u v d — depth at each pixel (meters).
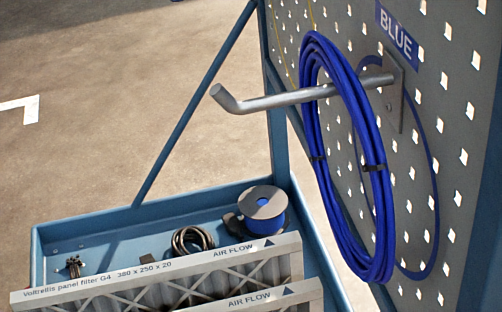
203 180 1.528
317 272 1.121
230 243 1.193
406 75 0.511
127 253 1.195
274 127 1.160
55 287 0.817
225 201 1.262
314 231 1.131
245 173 1.533
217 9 2.190
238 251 0.840
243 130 1.660
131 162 1.603
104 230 1.240
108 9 2.279
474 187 0.432
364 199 0.704
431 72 0.462
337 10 0.651
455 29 0.409
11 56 2.091
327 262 1.075
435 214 0.511
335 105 0.739
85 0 2.362
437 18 0.432
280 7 0.906
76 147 1.671
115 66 1.965
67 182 1.567
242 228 1.215
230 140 1.634
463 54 0.406
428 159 0.503
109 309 0.863
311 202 1.439
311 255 1.153
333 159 0.801
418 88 0.493
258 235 1.198
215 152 1.603
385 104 0.566
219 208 1.265
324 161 0.666
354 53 0.629
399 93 0.527
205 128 1.681
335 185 0.819
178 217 1.256
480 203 0.409
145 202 1.226
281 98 0.522
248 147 1.606
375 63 0.576
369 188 0.677
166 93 1.823
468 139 0.426
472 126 0.416
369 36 0.576
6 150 1.692
